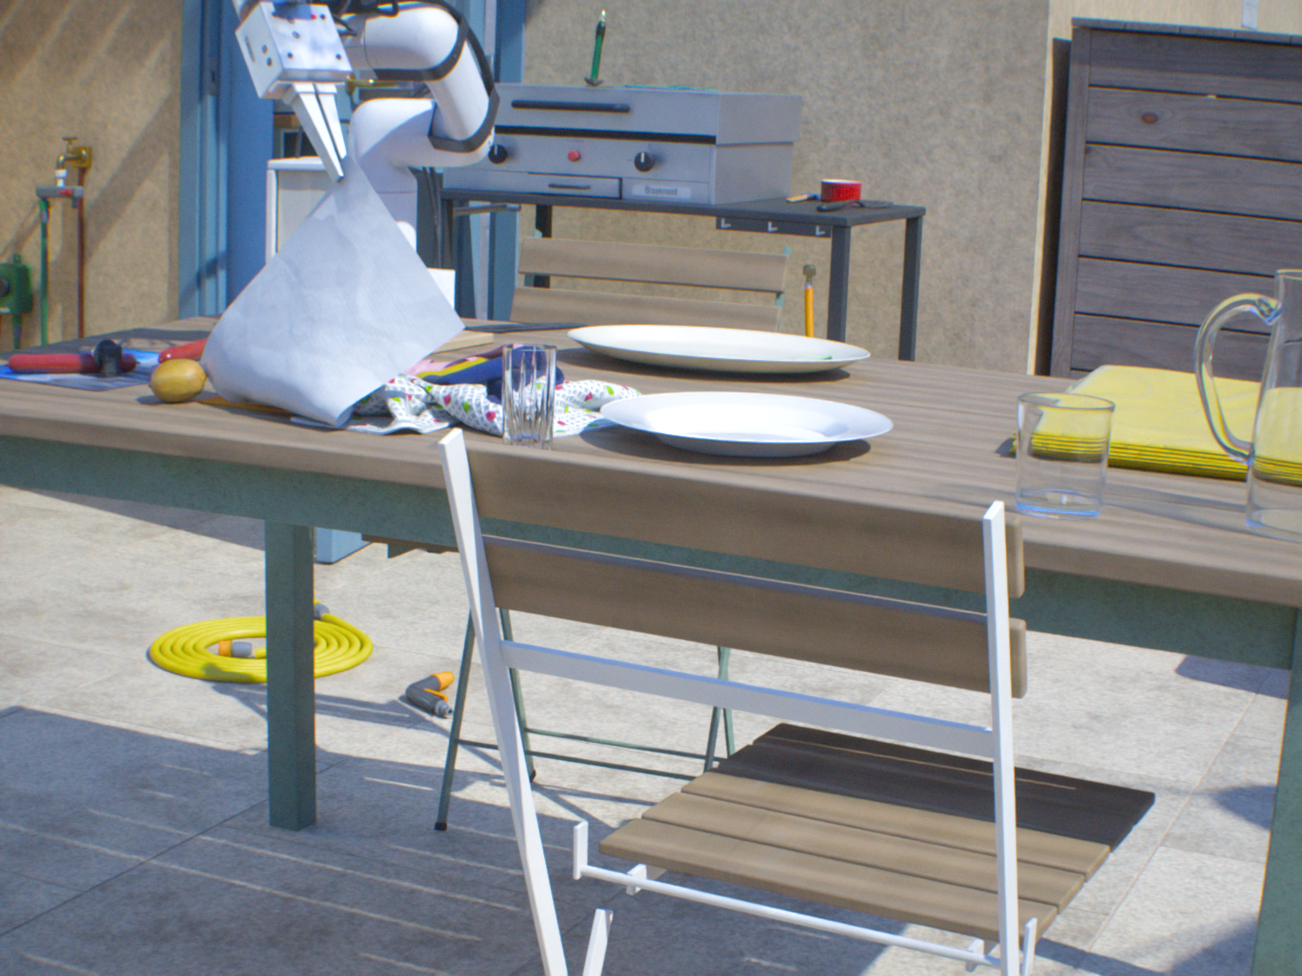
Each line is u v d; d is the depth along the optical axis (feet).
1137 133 14.768
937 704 12.240
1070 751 11.494
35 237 18.804
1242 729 12.003
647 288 16.458
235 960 8.437
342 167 6.440
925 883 5.305
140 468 6.571
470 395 6.437
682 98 13.779
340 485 6.275
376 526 6.258
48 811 9.944
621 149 14.099
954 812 5.798
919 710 12.113
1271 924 5.386
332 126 6.476
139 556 14.939
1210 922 9.218
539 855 5.297
